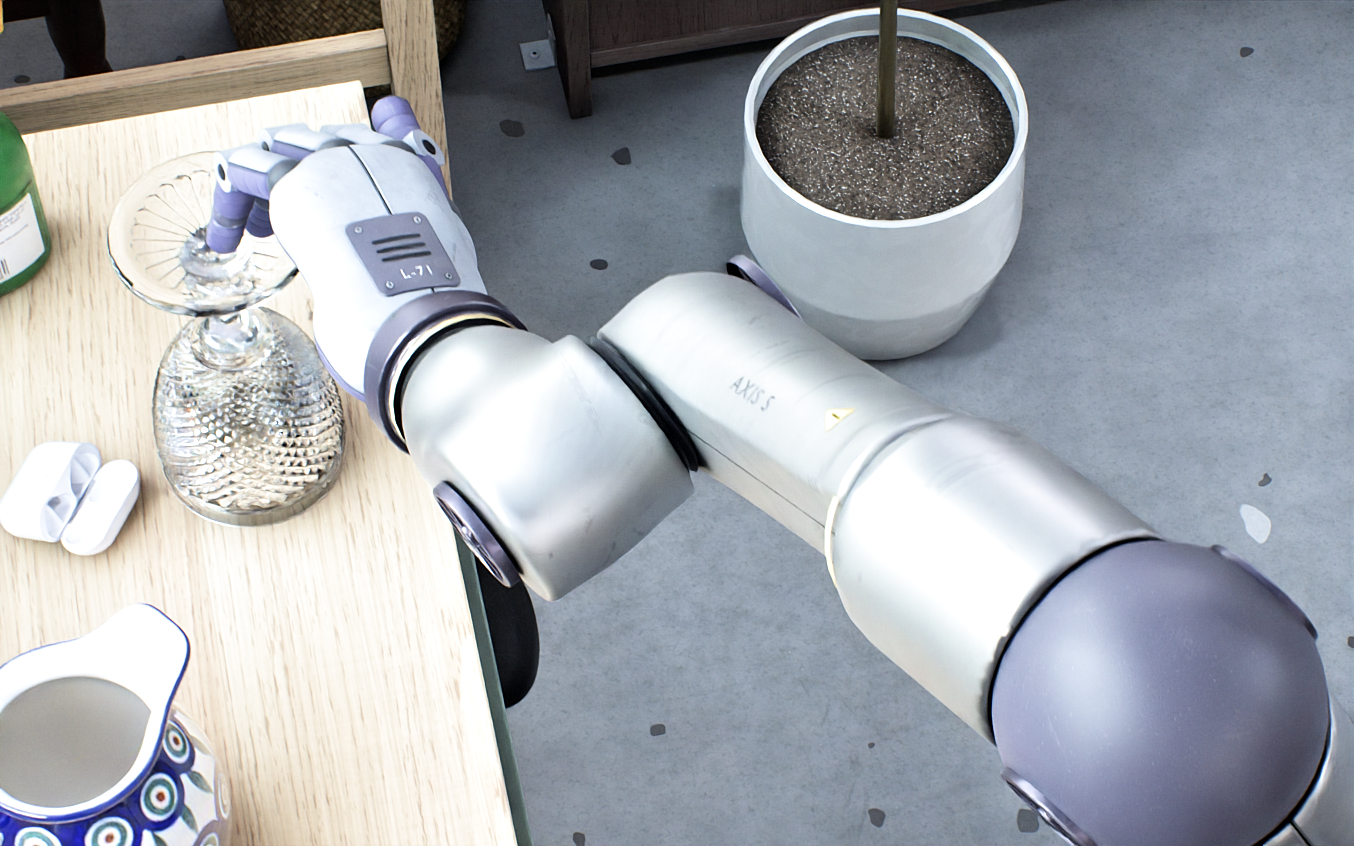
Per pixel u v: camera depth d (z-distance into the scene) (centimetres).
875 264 257.5
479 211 280.0
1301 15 290.2
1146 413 268.9
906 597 106.8
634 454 123.7
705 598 260.4
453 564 161.7
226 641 159.6
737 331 121.0
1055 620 102.6
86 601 160.8
